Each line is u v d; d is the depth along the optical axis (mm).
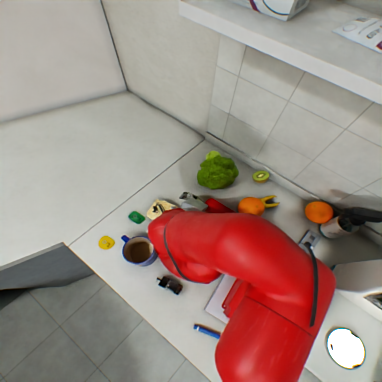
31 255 684
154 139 915
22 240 694
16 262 680
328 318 569
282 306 224
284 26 321
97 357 1252
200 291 649
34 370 1211
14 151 852
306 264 232
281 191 826
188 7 343
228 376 207
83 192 784
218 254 224
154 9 618
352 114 489
